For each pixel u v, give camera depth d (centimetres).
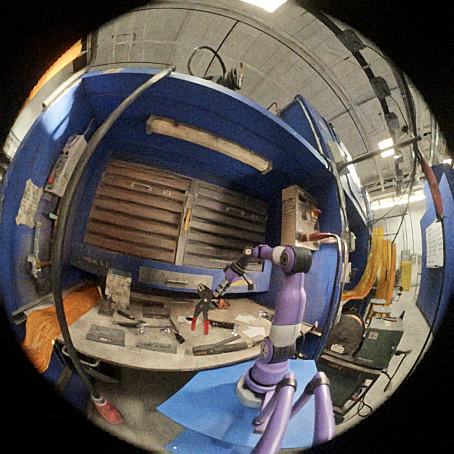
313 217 65.6
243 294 124.7
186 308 75.3
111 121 14.8
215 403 14.5
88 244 50.1
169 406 10.3
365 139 268.0
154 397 35.3
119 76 16.5
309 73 154.4
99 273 50.2
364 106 149.8
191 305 82.0
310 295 64.4
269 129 45.8
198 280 74.7
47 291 18.2
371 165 366.8
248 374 21.6
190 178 81.5
